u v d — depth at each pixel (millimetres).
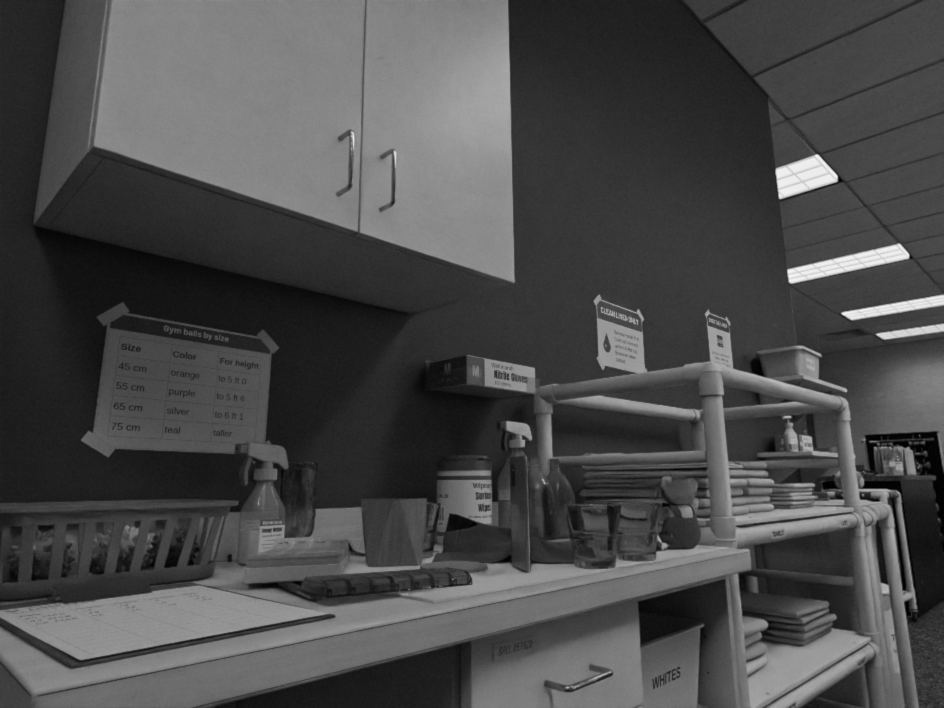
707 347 2612
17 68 979
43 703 403
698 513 1390
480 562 987
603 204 2187
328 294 1320
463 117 1225
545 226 1920
